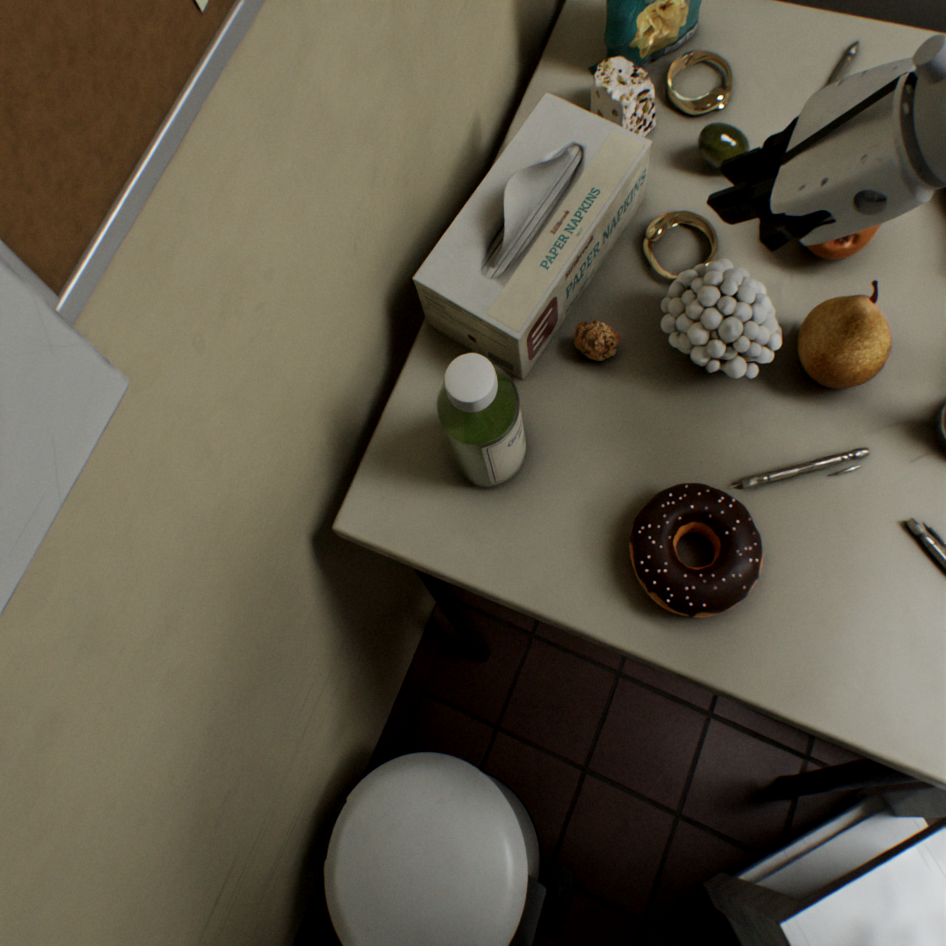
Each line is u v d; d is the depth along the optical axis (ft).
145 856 2.306
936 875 2.479
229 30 1.486
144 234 1.537
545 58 2.975
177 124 1.441
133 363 1.621
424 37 2.293
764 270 2.574
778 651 2.203
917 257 2.514
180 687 2.189
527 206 2.458
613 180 2.468
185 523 1.965
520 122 2.898
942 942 2.422
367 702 3.805
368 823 3.340
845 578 2.239
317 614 2.908
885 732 2.102
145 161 1.403
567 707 4.578
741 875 3.794
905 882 2.484
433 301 2.506
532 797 4.453
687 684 4.527
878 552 2.249
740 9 2.920
